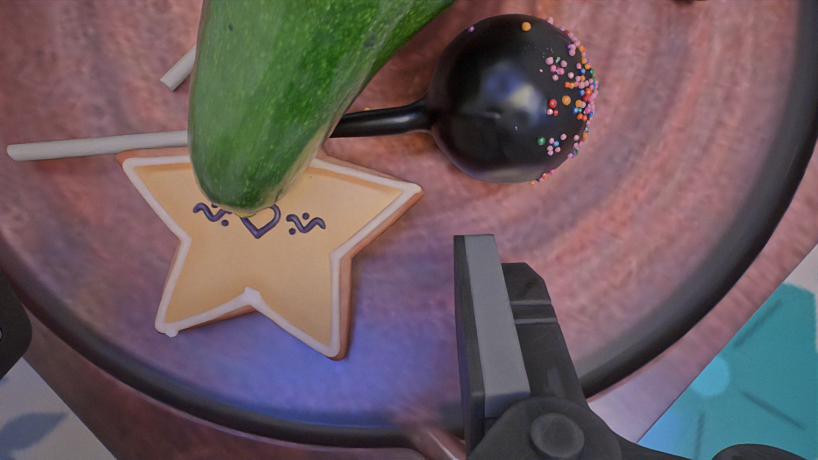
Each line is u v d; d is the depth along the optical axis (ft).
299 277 0.381
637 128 0.450
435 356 0.418
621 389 0.396
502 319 0.224
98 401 0.387
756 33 0.452
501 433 0.171
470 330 0.219
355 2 0.261
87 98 0.441
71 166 0.431
